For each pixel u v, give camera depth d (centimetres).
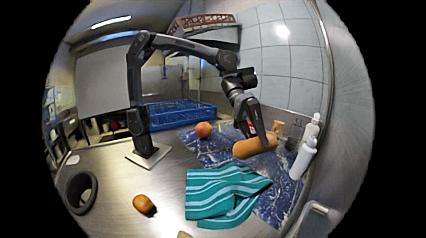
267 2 28.9
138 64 25.2
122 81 92.0
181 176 27.7
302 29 23.2
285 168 27.7
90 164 20.2
